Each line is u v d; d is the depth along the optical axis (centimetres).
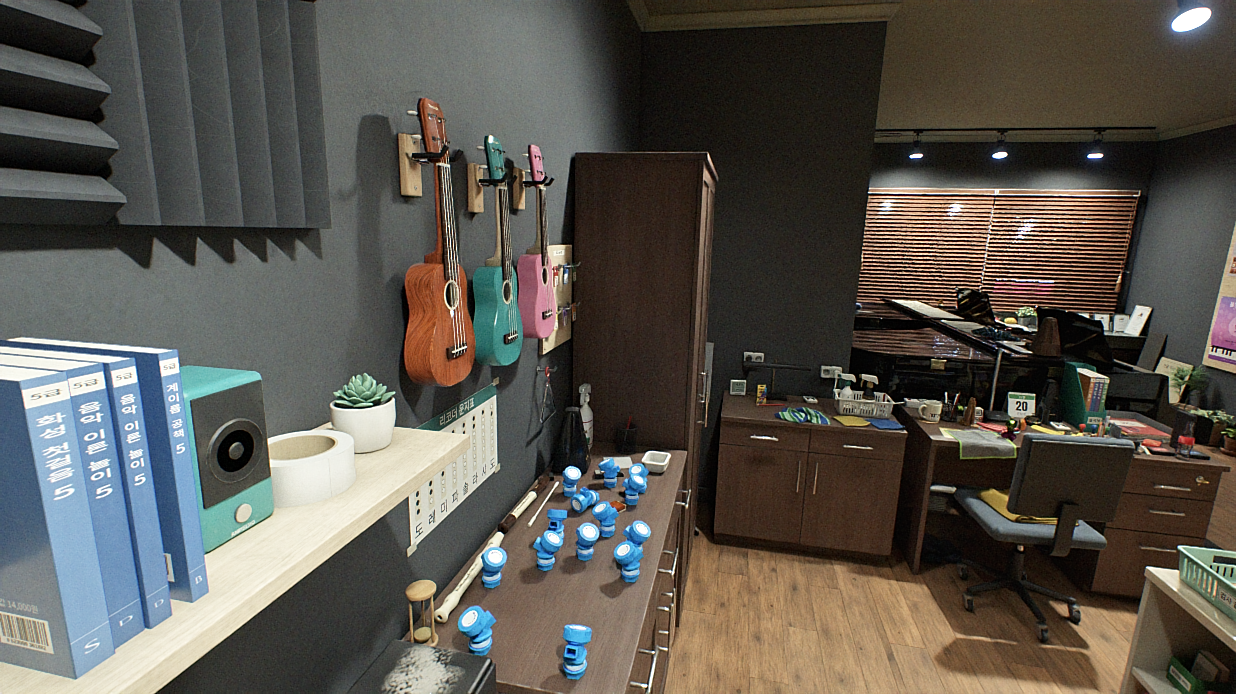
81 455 37.7
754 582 274.5
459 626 105.8
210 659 71.2
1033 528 240.0
